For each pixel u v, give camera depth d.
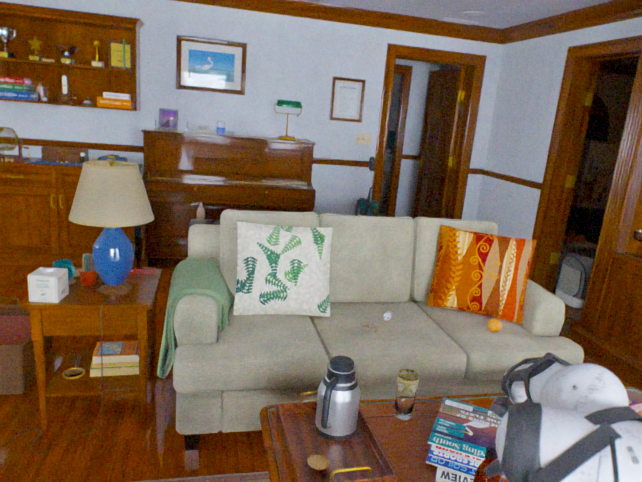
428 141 6.157
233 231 2.526
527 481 0.587
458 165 5.448
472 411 1.652
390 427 1.588
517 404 0.642
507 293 2.593
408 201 6.920
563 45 4.280
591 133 6.400
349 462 1.388
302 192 4.464
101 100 4.252
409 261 2.770
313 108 4.910
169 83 4.567
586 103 4.243
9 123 4.368
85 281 2.278
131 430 2.264
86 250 4.330
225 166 4.492
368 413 1.648
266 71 4.724
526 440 0.597
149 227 4.499
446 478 1.356
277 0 4.510
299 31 4.696
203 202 4.296
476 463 1.409
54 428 2.230
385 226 2.717
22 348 2.384
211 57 4.565
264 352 2.097
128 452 2.122
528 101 4.733
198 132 4.525
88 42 4.331
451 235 2.700
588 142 5.296
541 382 0.805
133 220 2.086
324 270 2.485
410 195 6.903
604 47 3.811
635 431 0.589
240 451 2.190
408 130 6.655
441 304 2.701
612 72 6.607
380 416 1.639
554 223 4.478
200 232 2.650
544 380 0.800
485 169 5.425
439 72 5.892
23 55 4.250
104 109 4.504
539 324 2.556
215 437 2.268
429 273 2.787
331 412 1.457
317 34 4.738
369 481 1.284
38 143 4.445
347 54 4.847
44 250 4.255
